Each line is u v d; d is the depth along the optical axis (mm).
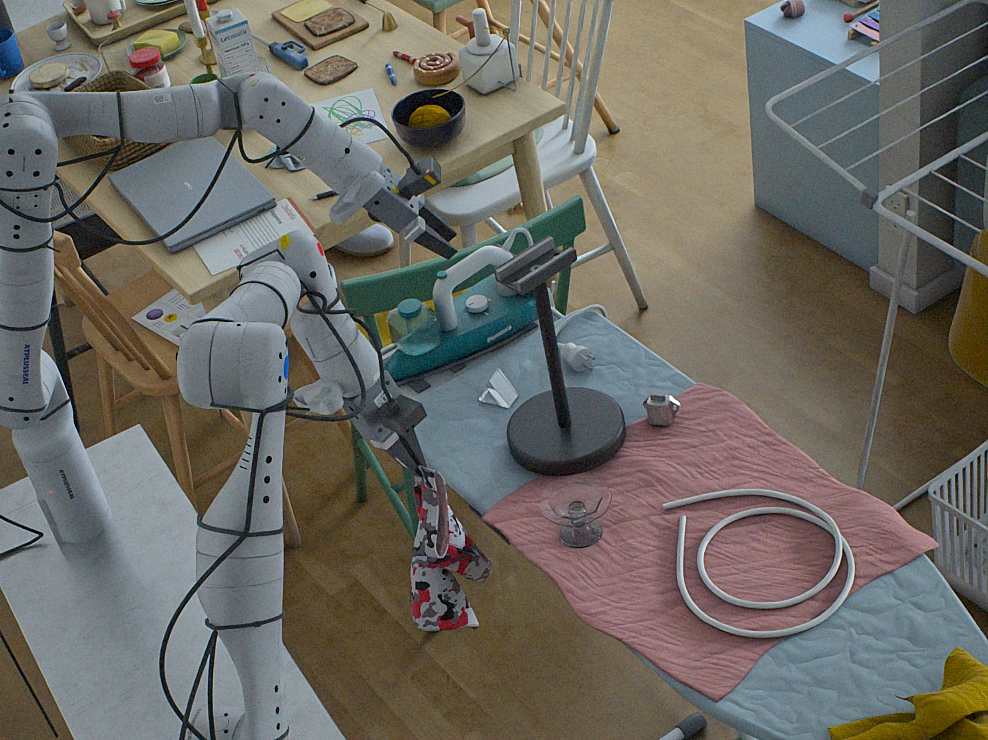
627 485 2238
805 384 3624
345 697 3206
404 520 3241
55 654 2331
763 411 3585
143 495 2539
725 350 3746
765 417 3570
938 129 3433
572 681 3145
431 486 2123
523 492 2258
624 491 2231
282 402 1687
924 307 3736
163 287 3482
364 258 4218
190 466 3757
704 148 4332
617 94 4588
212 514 1712
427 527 2144
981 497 3158
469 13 5058
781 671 1976
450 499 3546
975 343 2569
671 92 4553
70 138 3369
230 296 1812
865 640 1988
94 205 3227
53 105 2027
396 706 3170
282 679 1775
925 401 3527
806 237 3995
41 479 2393
